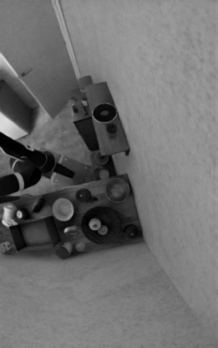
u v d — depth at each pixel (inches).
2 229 33.53
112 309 10.03
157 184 13.36
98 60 25.51
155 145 11.28
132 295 12.01
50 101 66.07
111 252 28.43
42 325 6.90
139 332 5.74
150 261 19.64
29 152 31.15
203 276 5.61
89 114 40.86
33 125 79.76
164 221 13.24
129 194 33.13
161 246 15.85
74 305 11.33
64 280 18.24
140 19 4.50
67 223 32.85
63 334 6.00
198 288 5.96
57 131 77.24
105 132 23.29
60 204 33.15
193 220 7.18
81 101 42.09
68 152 74.25
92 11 11.45
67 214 32.85
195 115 4.97
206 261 5.53
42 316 8.53
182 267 9.20
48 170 41.77
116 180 31.82
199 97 4.21
